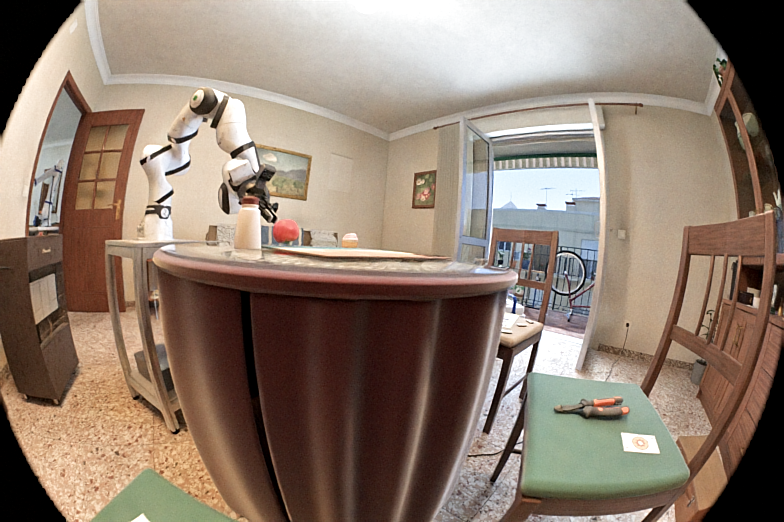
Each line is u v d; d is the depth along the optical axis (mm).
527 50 1280
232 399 272
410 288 259
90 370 619
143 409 629
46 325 299
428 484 389
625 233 1508
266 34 1300
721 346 123
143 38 689
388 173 3777
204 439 348
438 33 1355
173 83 1513
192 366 313
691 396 570
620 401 328
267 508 304
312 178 2992
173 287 315
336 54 1716
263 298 250
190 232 2096
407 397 290
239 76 1853
